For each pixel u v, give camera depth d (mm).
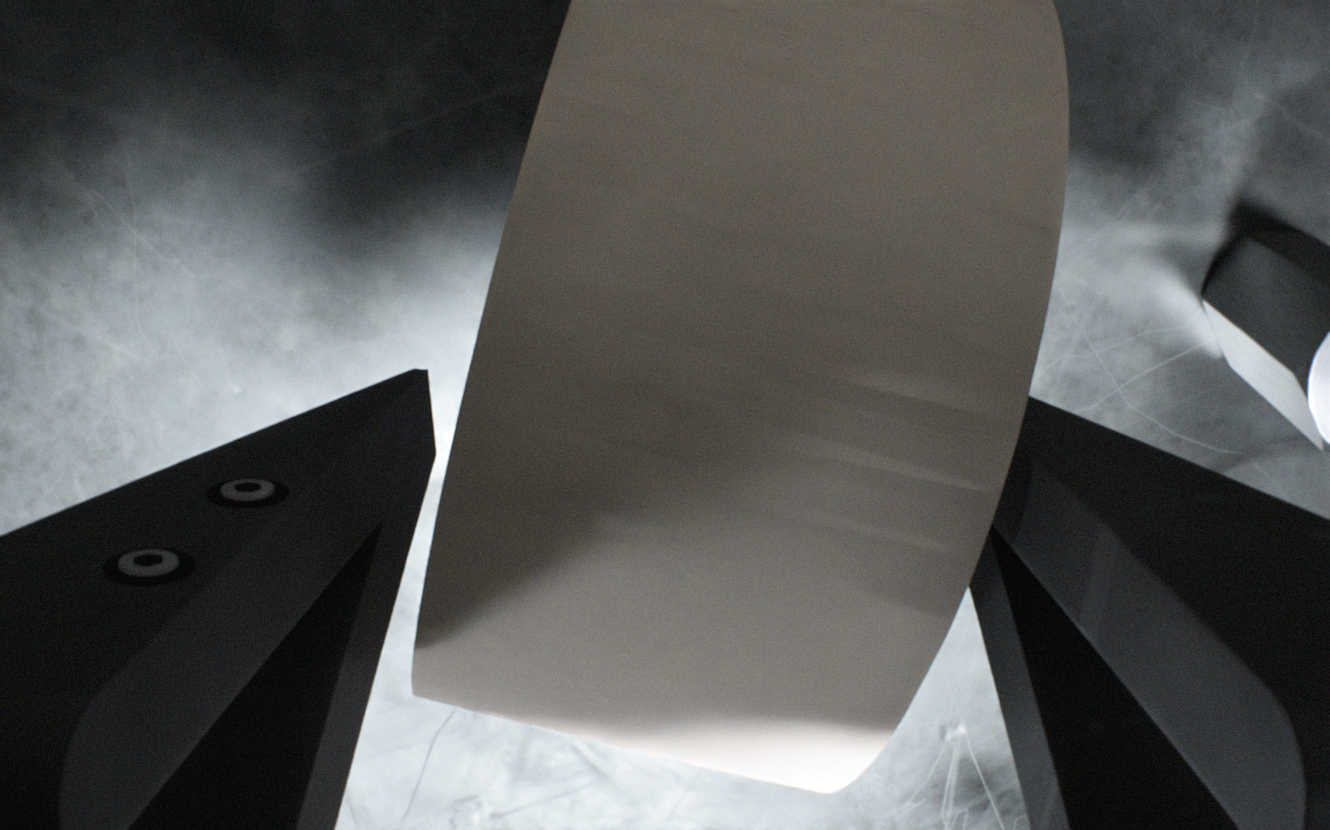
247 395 207
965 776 221
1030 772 119
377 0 191
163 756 84
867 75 118
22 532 97
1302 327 166
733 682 124
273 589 103
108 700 77
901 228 114
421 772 223
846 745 129
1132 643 95
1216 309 191
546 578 119
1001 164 117
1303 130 192
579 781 222
